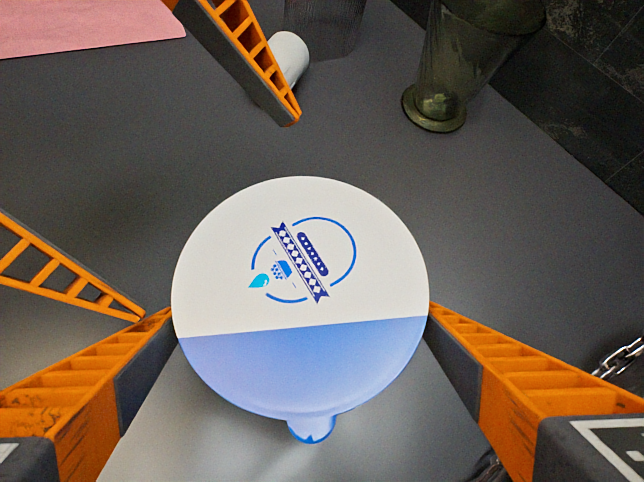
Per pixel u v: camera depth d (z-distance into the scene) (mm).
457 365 123
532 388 102
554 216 368
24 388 97
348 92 404
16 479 69
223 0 157
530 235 353
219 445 239
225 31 146
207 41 154
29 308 259
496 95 439
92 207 300
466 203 359
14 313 256
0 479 68
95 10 400
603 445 74
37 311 259
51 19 384
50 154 316
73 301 116
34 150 315
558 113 403
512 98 433
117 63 373
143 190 313
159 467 229
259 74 155
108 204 303
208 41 153
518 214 362
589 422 81
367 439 253
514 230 353
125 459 228
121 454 229
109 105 348
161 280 281
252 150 349
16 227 108
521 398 90
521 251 343
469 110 420
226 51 153
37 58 361
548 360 110
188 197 317
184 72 382
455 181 369
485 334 128
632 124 358
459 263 327
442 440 260
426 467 251
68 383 104
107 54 377
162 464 230
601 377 254
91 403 92
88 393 94
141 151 331
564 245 353
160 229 300
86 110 342
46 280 269
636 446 74
